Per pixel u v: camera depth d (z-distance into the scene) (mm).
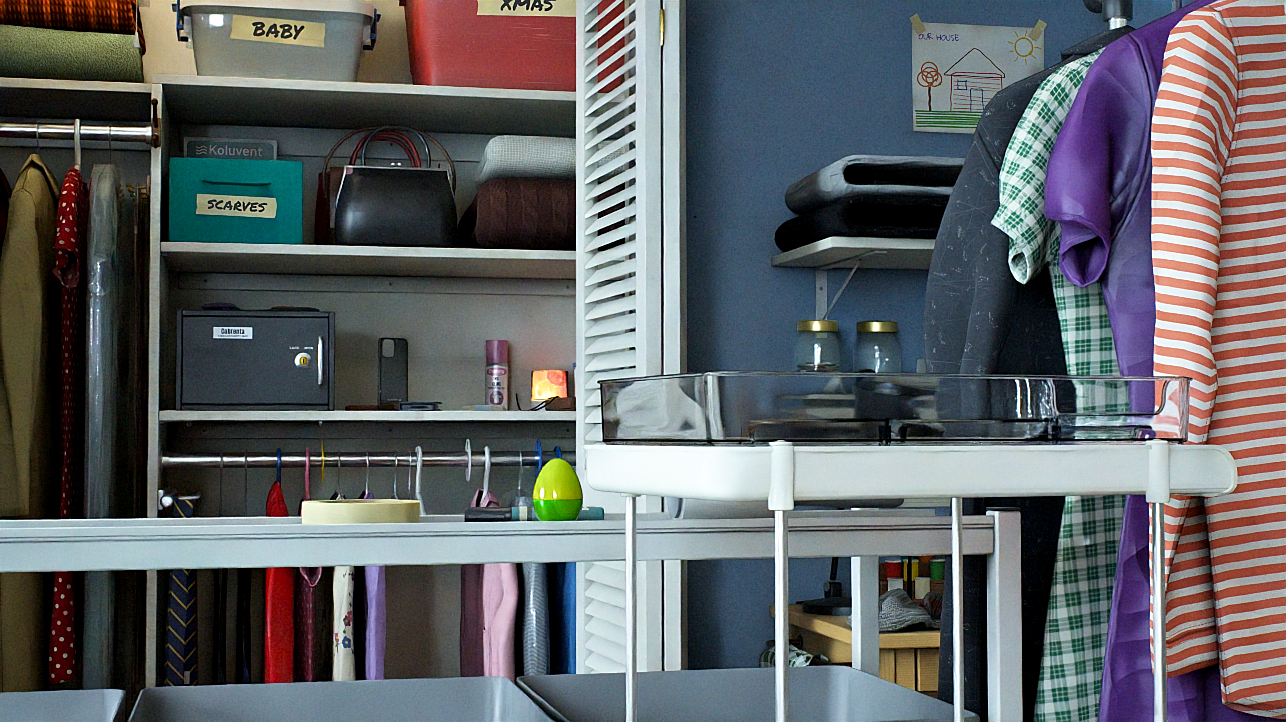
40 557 1447
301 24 3600
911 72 3459
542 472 1567
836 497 1083
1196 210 1437
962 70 3482
